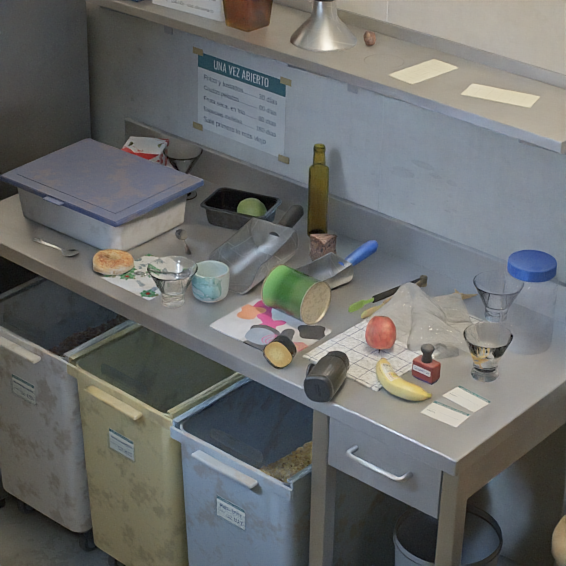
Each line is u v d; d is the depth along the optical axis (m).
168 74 4.061
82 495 3.965
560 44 3.205
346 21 3.566
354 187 3.754
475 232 3.547
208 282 3.461
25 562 4.071
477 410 3.120
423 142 3.556
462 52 3.372
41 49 4.037
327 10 3.400
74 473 3.923
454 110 3.127
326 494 3.299
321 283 3.390
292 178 3.887
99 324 4.313
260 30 3.520
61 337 4.208
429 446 3.006
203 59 3.947
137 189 3.753
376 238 3.734
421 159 3.579
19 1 3.922
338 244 3.762
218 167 4.024
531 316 3.461
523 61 3.285
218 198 3.889
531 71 3.265
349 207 3.758
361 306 3.484
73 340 4.197
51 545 4.139
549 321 3.442
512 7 3.253
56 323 4.175
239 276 3.609
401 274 3.630
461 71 3.306
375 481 3.172
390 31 3.488
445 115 3.484
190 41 3.960
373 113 3.628
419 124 3.545
